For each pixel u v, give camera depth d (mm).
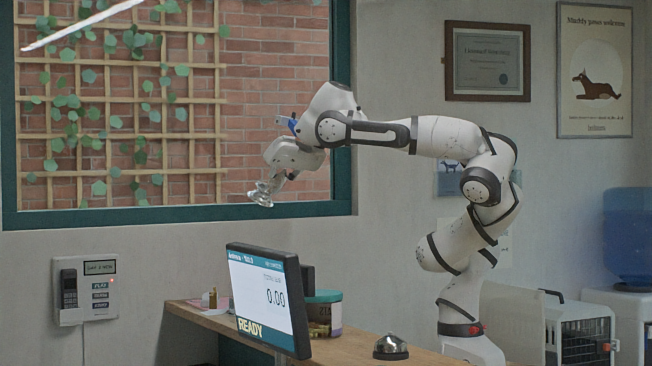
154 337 3209
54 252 3057
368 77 3546
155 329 3210
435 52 3673
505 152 2584
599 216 4053
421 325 3673
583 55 3973
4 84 3026
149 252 3195
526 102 3869
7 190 3038
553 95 3929
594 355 3672
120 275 3153
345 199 3573
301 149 2794
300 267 2295
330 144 2632
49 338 3057
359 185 3540
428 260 2752
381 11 3564
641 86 4140
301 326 2162
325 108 2717
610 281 4088
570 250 3988
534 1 3875
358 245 3544
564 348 3473
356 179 3551
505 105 3824
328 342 2506
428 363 2253
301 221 3439
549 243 3938
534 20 3878
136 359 3184
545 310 3537
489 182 2507
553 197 3942
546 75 3911
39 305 3041
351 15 3555
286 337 2199
